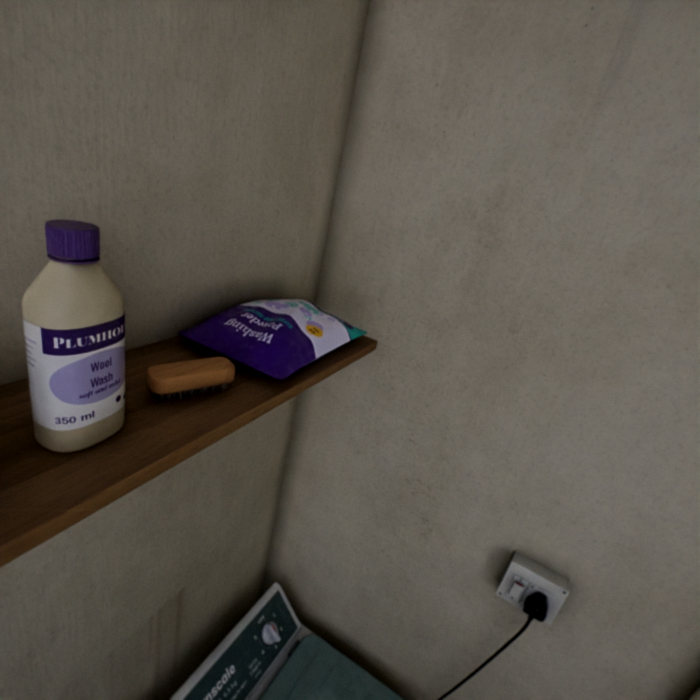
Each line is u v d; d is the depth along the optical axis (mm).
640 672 801
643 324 659
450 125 719
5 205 390
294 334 603
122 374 394
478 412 824
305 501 1113
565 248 684
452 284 785
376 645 1123
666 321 644
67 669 684
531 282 720
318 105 710
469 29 670
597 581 797
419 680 1081
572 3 603
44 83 382
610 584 786
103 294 347
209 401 492
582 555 798
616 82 602
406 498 957
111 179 463
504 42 653
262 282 753
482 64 674
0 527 300
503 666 947
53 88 389
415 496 944
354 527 1054
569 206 666
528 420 782
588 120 628
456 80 697
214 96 535
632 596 773
